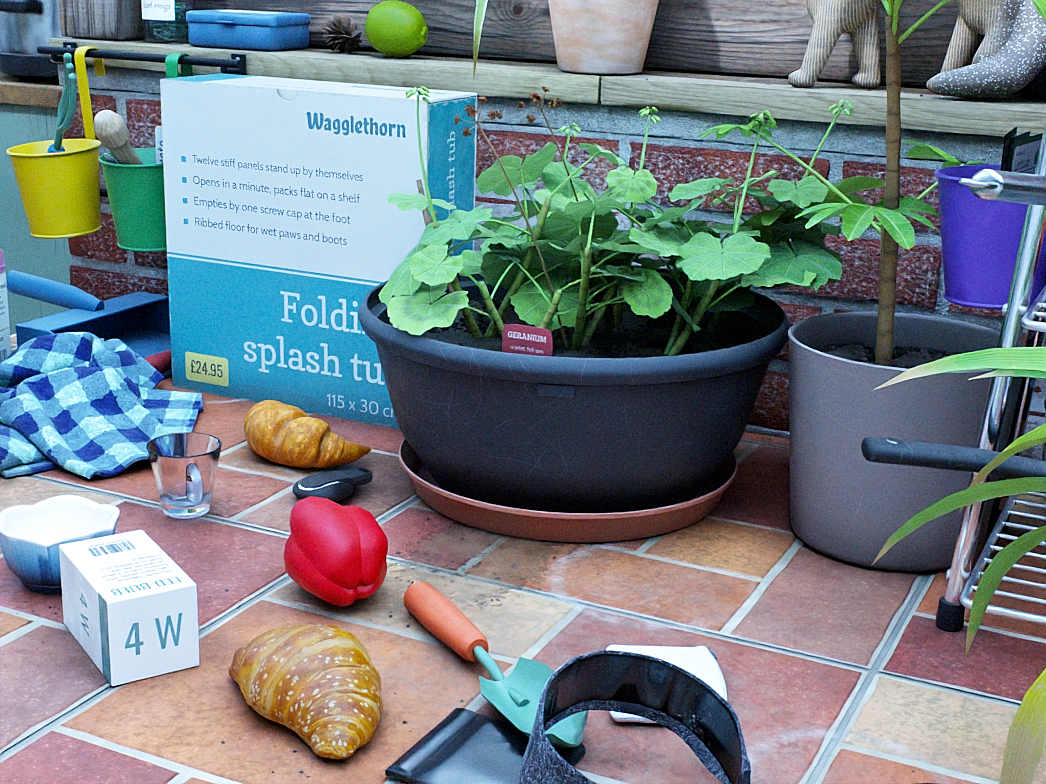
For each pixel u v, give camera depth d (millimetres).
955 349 1301
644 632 1087
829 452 1197
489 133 1607
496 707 936
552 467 1206
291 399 1581
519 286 1301
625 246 1190
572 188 1298
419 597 1080
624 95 1514
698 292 1314
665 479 1237
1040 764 924
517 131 1594
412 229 1462
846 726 967
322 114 1475
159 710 956
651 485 1235
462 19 1707
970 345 1289
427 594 1077
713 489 1375
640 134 1531
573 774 794
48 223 1736
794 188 1291
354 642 958
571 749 910
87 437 1403
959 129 1376
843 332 1317
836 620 1117
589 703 909
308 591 1104
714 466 1281
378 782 882
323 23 1791
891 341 1208
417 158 1439
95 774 881
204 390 1632
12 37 2125
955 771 915
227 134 1532
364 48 1778
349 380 1541
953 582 1097
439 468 1278
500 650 1053
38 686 982
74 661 1017
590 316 1426
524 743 912
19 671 1001
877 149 1426
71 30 1837
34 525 1160
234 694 980
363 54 1711
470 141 1512
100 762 894
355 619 1097
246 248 1558
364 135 1459
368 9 1758
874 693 1007
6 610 1094
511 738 918
